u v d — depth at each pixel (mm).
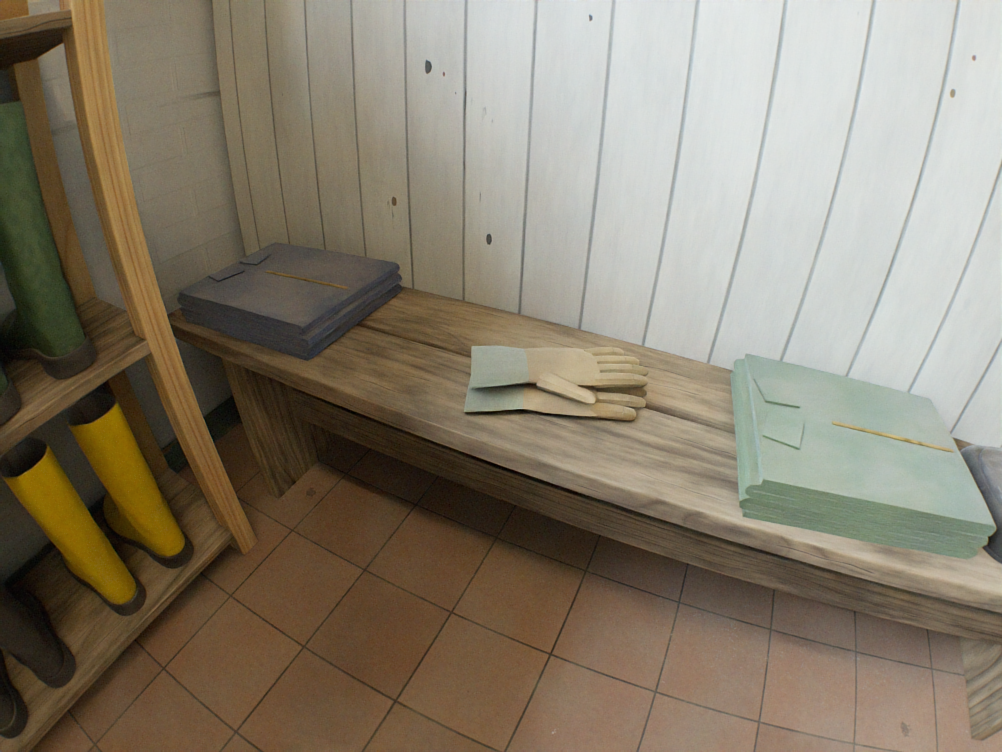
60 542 568
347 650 790
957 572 419
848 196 559
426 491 1120
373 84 774
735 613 860
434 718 700
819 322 666
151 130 804
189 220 969
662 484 555
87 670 599
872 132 501
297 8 742
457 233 868
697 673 762
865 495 450
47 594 695
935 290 554
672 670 771
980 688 593
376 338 802
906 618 635
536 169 744
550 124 696
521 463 603
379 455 1210
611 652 806
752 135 581
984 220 472
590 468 576
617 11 566
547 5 597
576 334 833
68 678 567
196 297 786
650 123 634
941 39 392
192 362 1087
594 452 599
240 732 637
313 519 1032
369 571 935
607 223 743
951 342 573
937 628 614
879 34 431
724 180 631
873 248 575
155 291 622
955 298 542
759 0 480
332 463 1178
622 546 1005
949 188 481
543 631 843
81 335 554
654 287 763
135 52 701
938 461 489
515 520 1060
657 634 833
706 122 600
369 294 845
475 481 907
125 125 747
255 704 683
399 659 785
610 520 810
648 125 637
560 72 646
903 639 759
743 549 718
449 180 818
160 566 801
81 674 590
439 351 775
